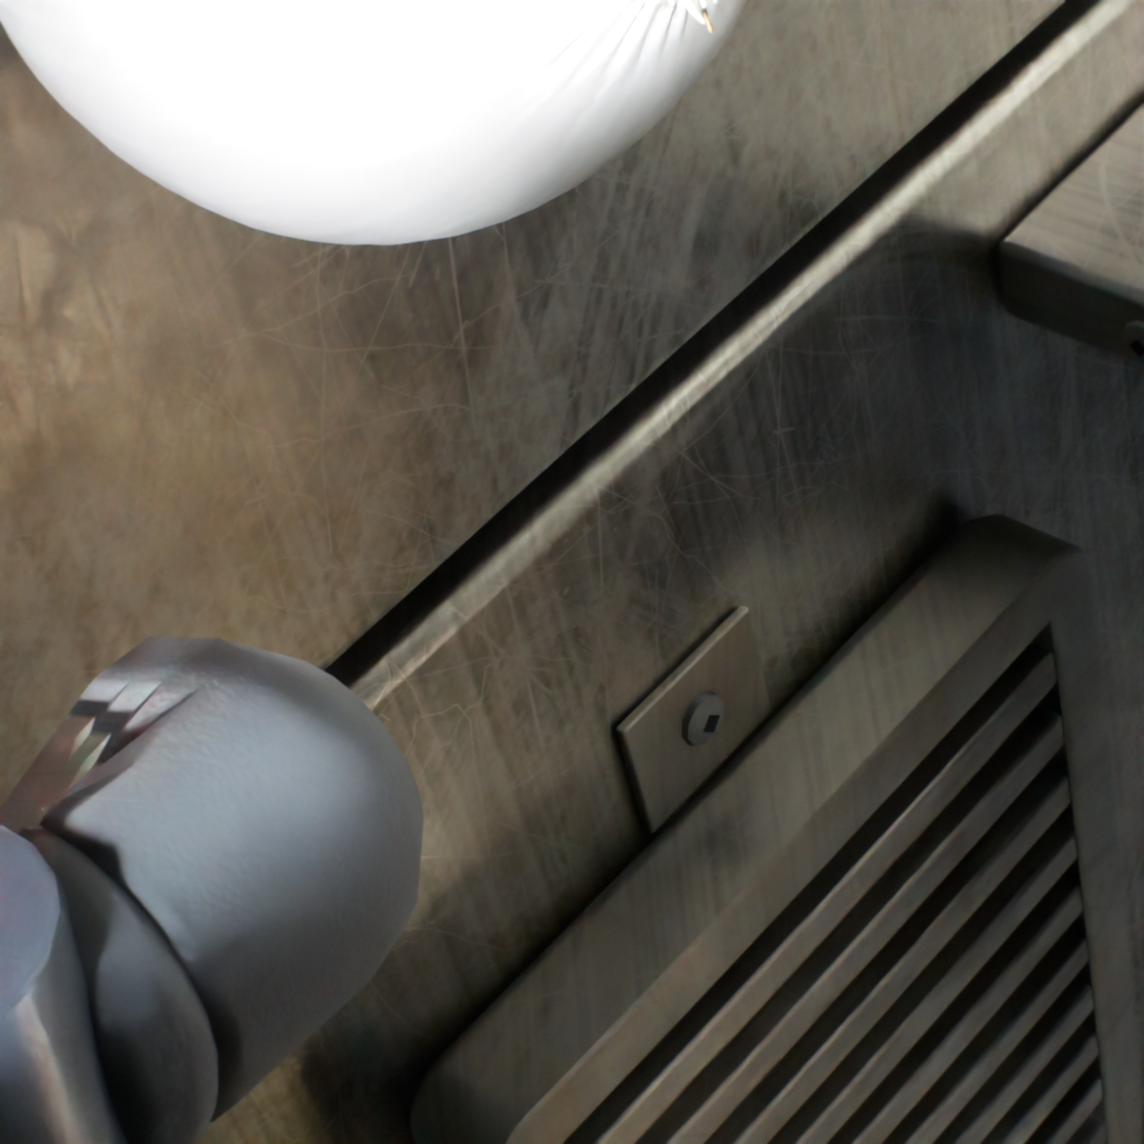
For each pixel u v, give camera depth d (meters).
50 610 0.318
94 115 0.251
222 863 0.115
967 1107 0.516
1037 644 0.467
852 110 0.400
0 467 0.304
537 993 0.410
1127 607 0.529
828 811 0.425
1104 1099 0.558
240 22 0.232
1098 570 0.513
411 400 0.352
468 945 0.406
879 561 0.452
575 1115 0.403
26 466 0.307
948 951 0.484
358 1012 0.392
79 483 0.314
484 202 0.259
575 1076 0.399
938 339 0.441
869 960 0.455
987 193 0.436
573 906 0.423
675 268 0.383
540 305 0.364
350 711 0.123
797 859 0.423
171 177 0.254
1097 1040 0.544
